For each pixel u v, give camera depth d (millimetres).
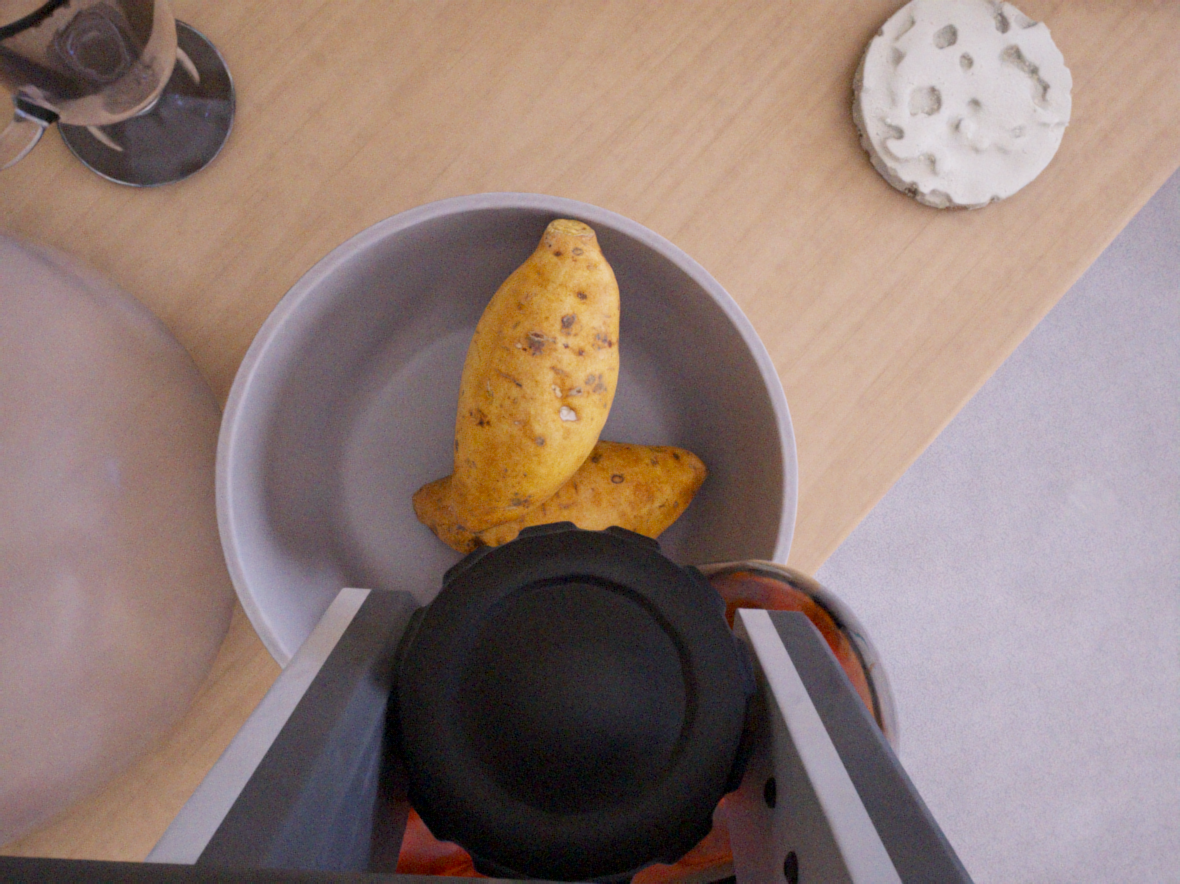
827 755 74
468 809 80
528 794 80
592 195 427
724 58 435
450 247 370
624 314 404
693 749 81
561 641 83
